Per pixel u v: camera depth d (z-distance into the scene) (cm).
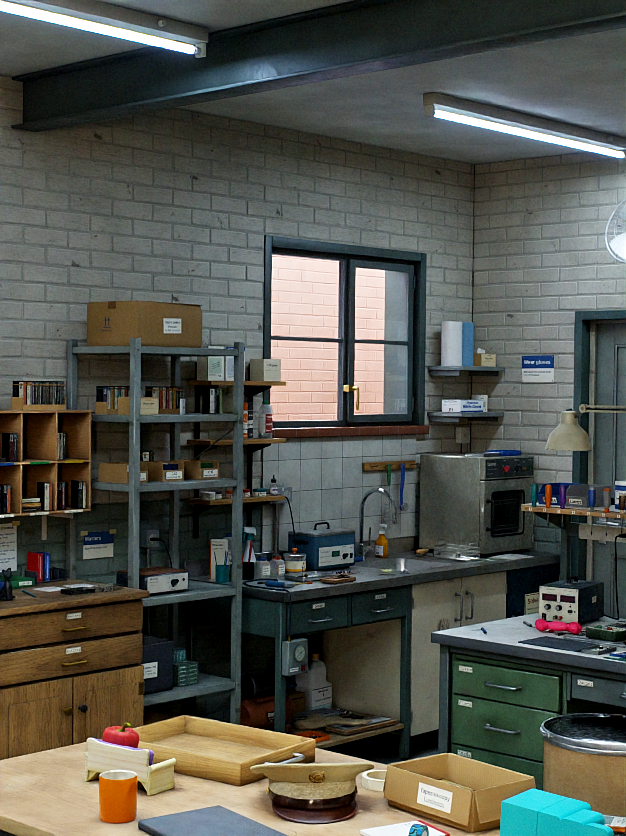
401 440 761.5
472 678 509.6
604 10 405.6
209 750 365.5
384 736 689.8
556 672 488.2
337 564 687.7
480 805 303.2
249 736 370.4
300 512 707.9
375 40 461.7
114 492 625.8
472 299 805.9
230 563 660.2
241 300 677.5
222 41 508.7
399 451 760.6
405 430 760.3
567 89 595.2
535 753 492.1
